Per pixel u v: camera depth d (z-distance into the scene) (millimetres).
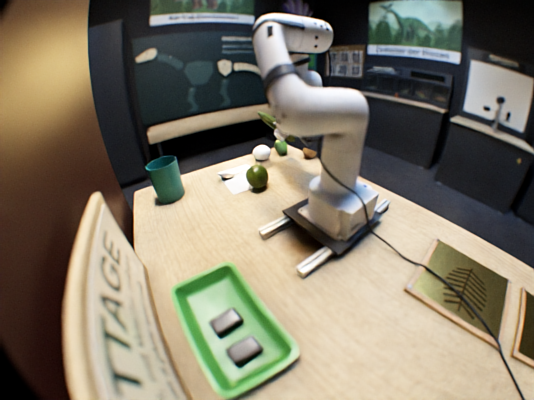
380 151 2795
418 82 2289
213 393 142
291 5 2466
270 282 322
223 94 2529
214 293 289
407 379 156
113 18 1082
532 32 744
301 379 176
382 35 2382
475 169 1591
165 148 2298
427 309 253
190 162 2372
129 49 1434
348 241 380
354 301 287
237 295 291
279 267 353
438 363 163
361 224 406
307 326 251
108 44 1024
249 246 397
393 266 347
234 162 767
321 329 246
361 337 229
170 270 318
